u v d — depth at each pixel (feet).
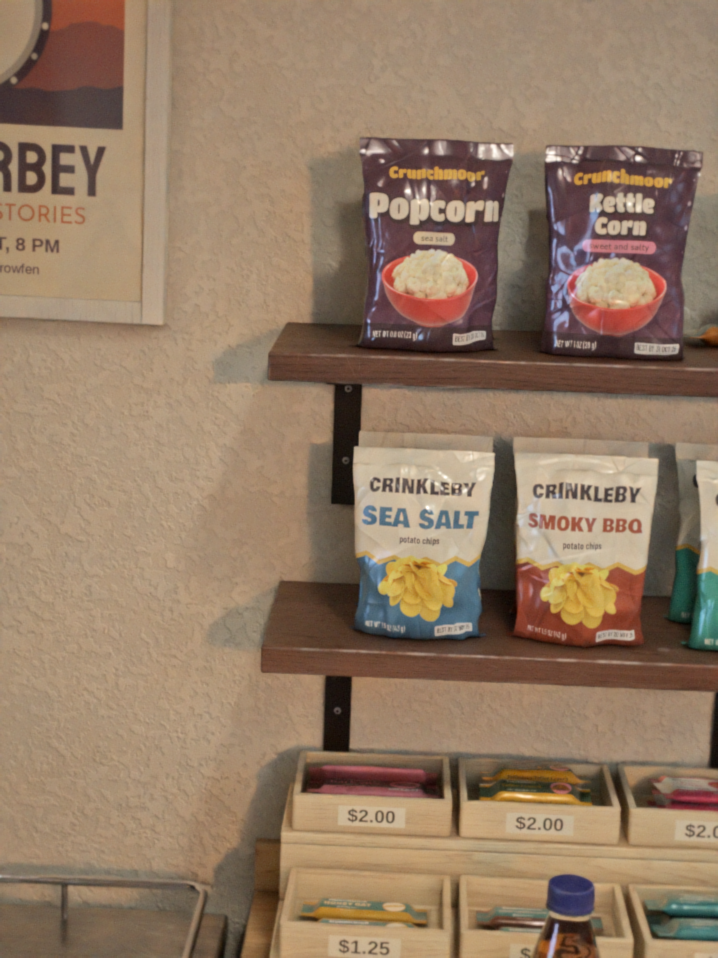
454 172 5.176
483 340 5.308
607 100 5.753
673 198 5.164
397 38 5.731
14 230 5.843
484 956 5.325
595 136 5.780
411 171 5.177
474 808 5.710
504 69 5.742
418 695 6.219
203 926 6.190
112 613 6.187
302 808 5.726
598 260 5.165
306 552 6.117
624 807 5.844
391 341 5.258
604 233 5.149
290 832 5.731
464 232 5.204
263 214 5.868
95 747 6.299
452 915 5.704
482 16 5.708
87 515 6.113
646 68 5.728
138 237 5.835
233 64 5.765
